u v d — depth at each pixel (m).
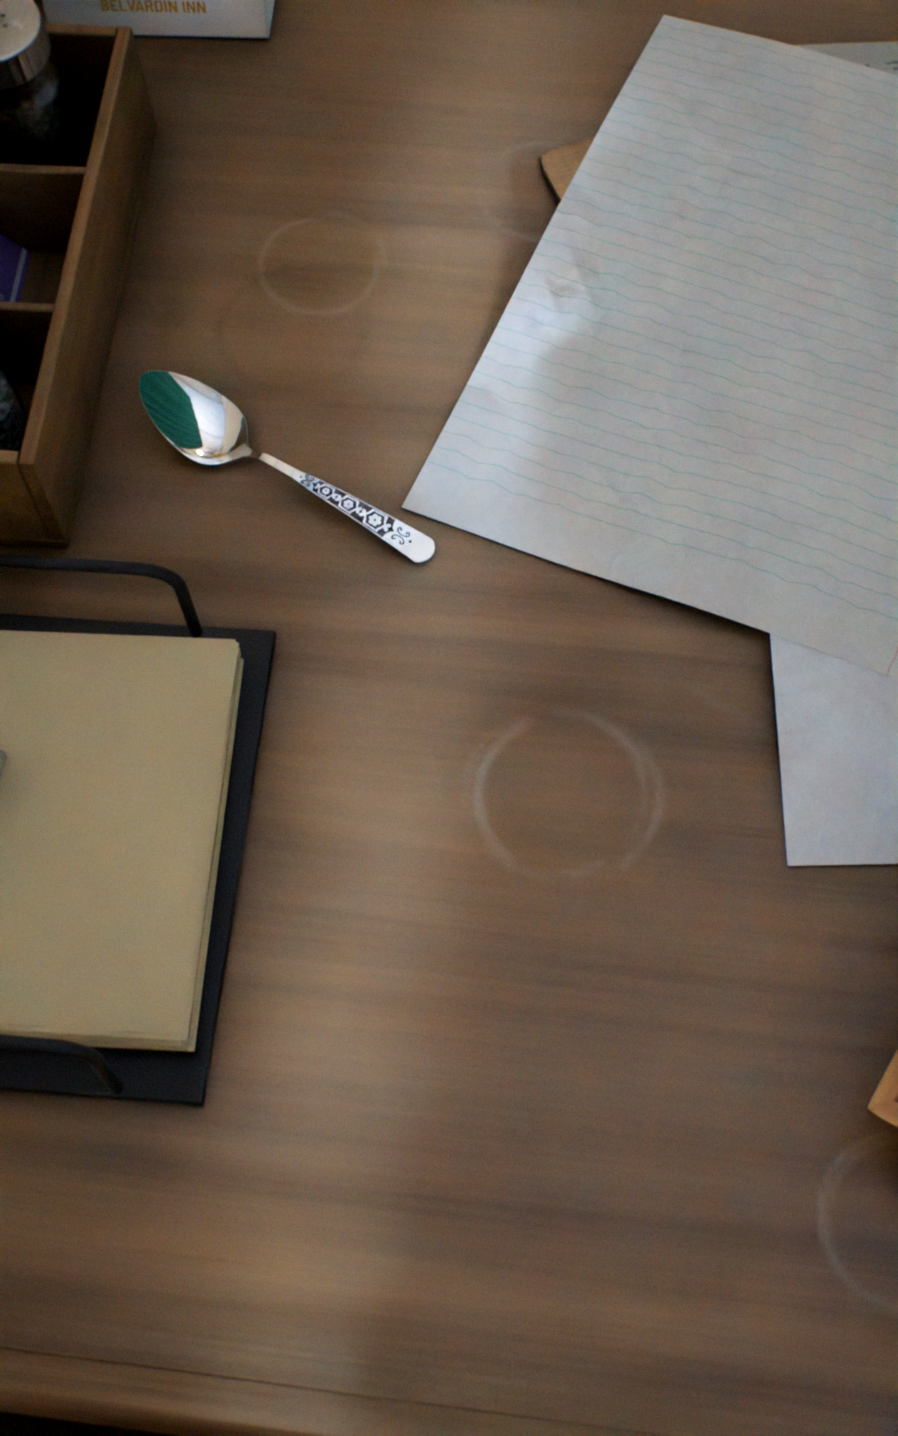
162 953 0.680
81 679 0.728
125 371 0.818
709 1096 0.674
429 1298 0.648
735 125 0.856
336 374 0.813
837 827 0.713
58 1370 0.644
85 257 0.777
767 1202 0.657
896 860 0.707
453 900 0.709
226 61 0.892
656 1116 0.671
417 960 0.700
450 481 0.786
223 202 0.856
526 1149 0.668
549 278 0.825
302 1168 0.669
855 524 0.760
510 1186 0.663
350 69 0.887
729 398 0.792
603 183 0.845
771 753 0.729
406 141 0.867
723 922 0.701
